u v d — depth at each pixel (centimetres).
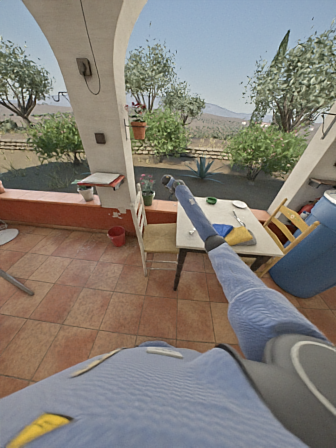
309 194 125.5
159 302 119.4
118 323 104.1
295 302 124.5
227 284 35.2
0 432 5.5
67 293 119.1
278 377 11.8
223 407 8.1
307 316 114.7
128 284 130.9
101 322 103.8
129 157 129.1
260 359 19.2
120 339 96.0
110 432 5.3
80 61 77.0
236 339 99.9
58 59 78.7
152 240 120.6
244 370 12.7
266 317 20.0
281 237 166.4
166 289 129.5
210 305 119.8
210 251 60.1
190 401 8.2
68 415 6.1
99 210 160.3
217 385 11.0
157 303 118.6
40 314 103.9
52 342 91.0
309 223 108.9
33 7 65.4
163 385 10.1
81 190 152.6
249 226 97.2
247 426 6.9
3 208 170.1
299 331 18.3
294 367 13.0
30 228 184.8
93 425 5.5
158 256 161.1
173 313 112.8
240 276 33.6
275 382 11.4
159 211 152.6
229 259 42.9
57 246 162.2
